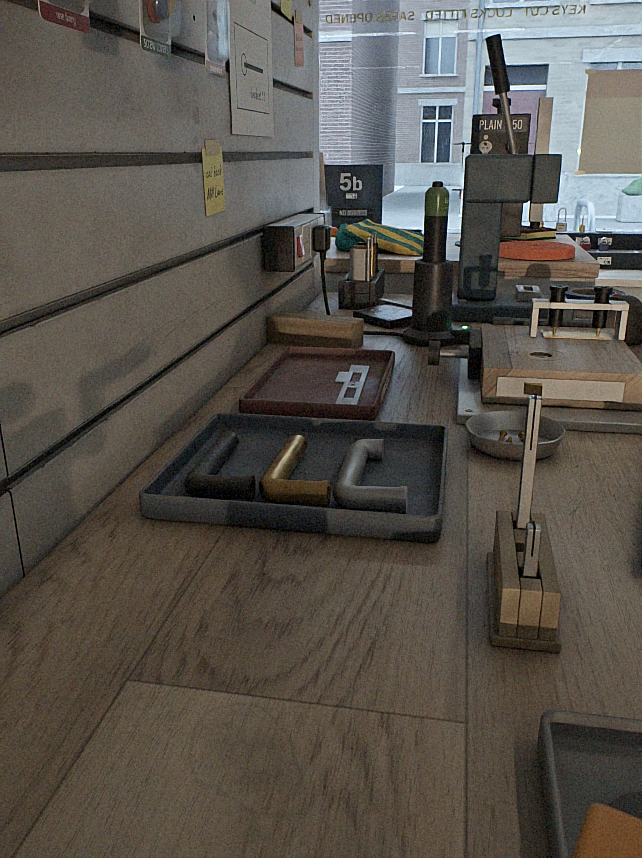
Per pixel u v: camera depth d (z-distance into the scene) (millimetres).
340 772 348
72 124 548
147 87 671
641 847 101
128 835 316
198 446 708
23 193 493
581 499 618
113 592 492
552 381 794
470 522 581
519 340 918
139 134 660
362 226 1682
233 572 514
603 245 3253
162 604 478
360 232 1651
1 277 475
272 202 1127
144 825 321
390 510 581
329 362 1008
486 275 1257
